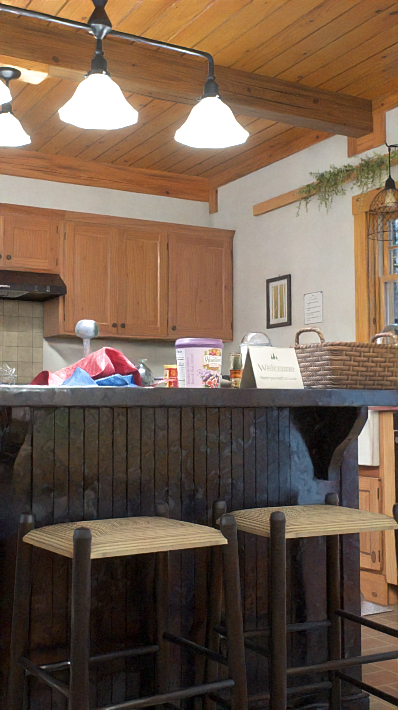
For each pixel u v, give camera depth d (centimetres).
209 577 202.3
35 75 388.8
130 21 385.7
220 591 202.1
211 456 212.1
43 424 190.9
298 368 199.7
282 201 558.2
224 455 214.0
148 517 185.1
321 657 225.5
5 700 183.4
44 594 188.5
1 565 184.8
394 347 211.1
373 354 207.5
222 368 625.8
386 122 476.4
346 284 502.7
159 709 194.6
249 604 214.8
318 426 229.1
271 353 196.9
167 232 591.6
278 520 177.9
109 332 562.8
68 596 191.3
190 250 598.0
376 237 487.2
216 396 179.1
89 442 196.2
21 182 574.6
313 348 206.9
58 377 197.8
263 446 220.0
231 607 170.8
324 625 216.1
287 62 431.9
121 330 567.2
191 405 176.0
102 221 566.7
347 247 503.0
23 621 175.8
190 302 595.1
